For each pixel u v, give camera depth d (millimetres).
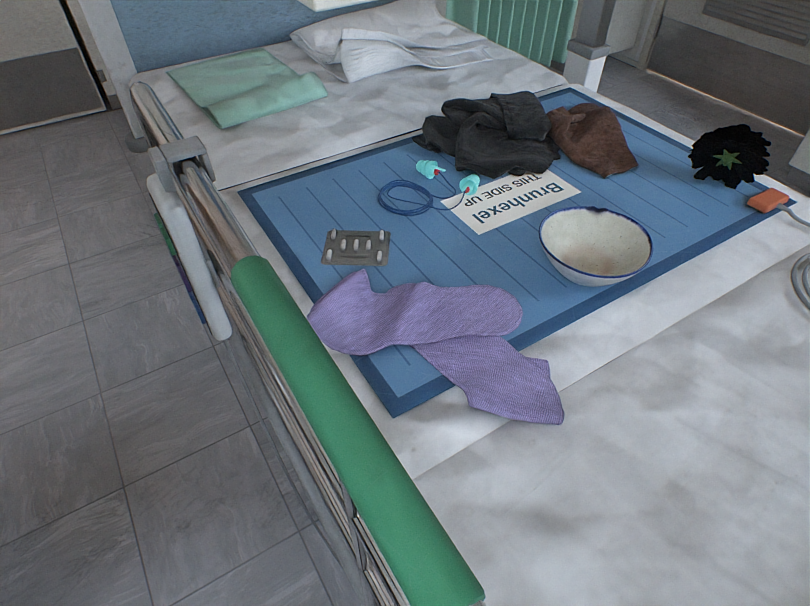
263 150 940
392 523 235
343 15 1302
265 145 952
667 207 802
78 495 1171
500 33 1739
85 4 1097
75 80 2335
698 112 2431
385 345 601
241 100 1007
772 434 533
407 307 630
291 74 1144
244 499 1161
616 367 601
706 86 2520
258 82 1120
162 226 504
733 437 532
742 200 813
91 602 1020
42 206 1951
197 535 1107
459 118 931
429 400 565
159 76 1167
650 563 448
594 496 489
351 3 708
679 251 729
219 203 414
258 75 1144
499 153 891
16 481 1195
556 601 428
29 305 1590
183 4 1189
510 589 435
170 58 1243
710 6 2363
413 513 237
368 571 440
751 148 782
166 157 450
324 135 978
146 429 1287
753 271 716
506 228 769
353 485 253
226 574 1053
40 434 1280
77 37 2651
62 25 2192
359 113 1035
